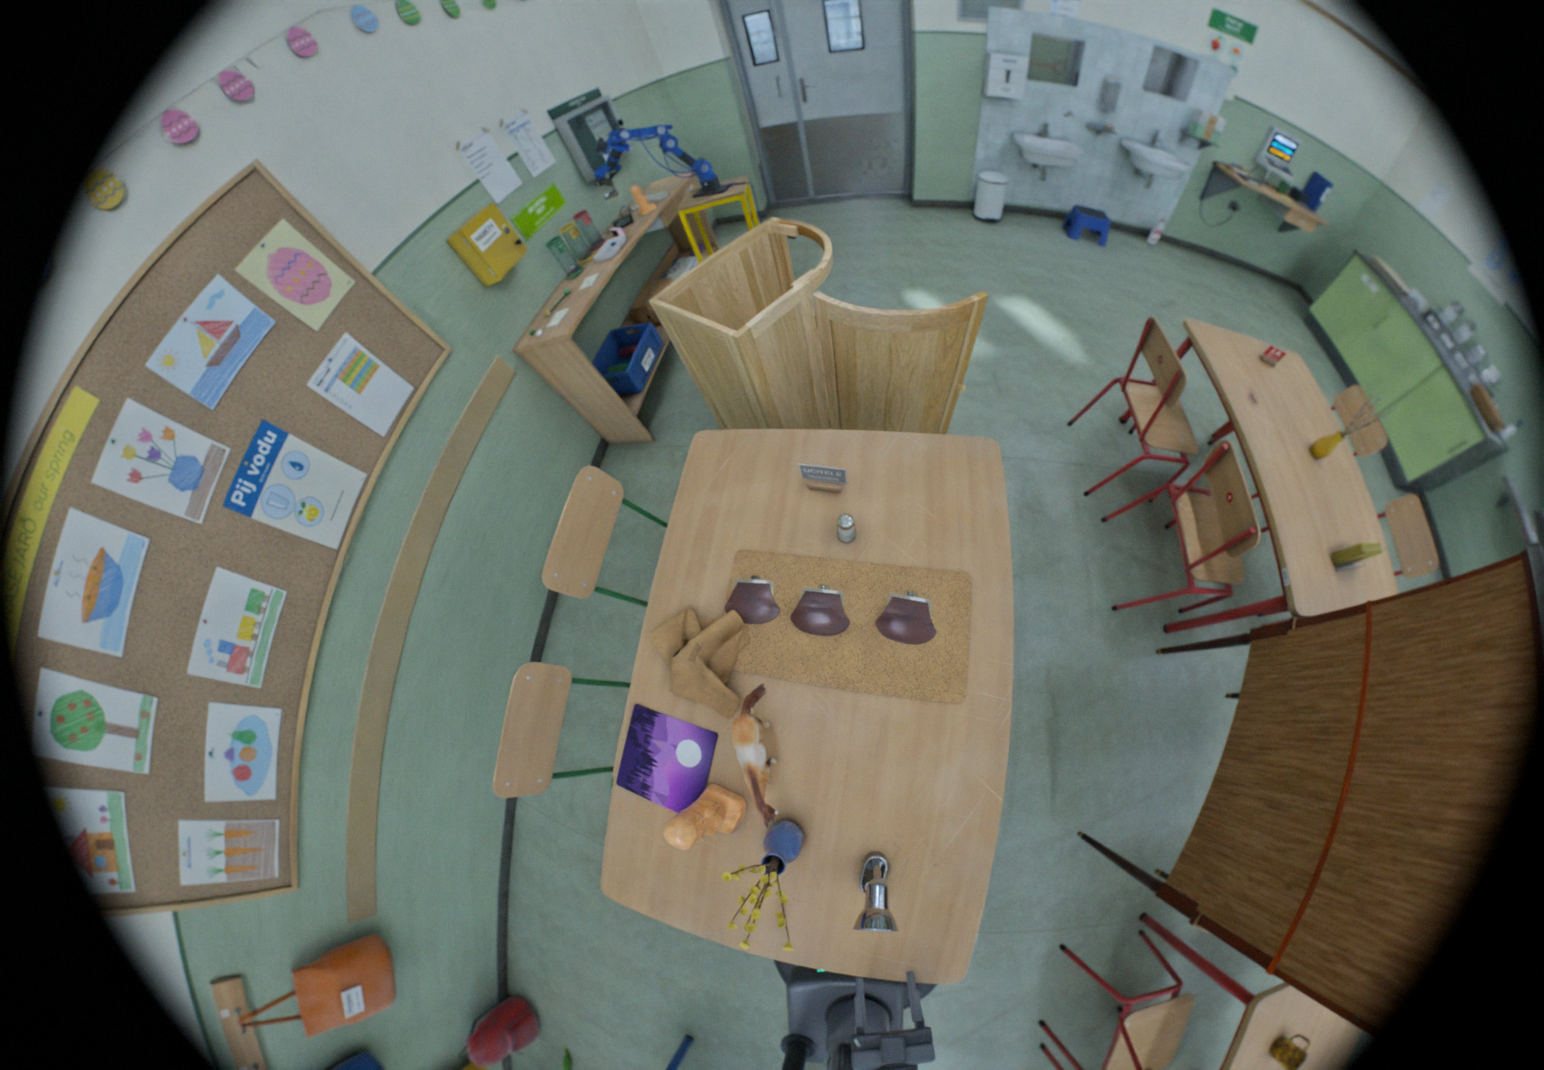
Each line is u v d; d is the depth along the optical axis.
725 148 2.205
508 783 0.638
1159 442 0.988
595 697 1.456
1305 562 0.505
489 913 0.996
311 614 0.611
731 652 0.682
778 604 0.736
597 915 1.064
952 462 0.778
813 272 0.898
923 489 0.769
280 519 0.525
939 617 0.662
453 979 0.678
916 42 1.259
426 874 0.790
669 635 0.733
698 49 1.442
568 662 1.544
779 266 1.263
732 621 0.705
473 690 1.193
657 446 1.910
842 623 0.682
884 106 1.909
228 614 0.375
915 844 0.518
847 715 0.633
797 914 0.500
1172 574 1.131
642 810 0.626
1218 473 0.668
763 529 0.809
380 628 0.834
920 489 0.770
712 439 0.936
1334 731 0.259
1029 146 1.546
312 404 0.579
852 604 0.706
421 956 0.610
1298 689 0.395
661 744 0.670
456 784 1.039
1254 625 0.932
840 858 0.533
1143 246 1.899
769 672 0.688
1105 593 1.188
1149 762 0.907
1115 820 0.865
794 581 0.747
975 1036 0.617
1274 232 1.198
